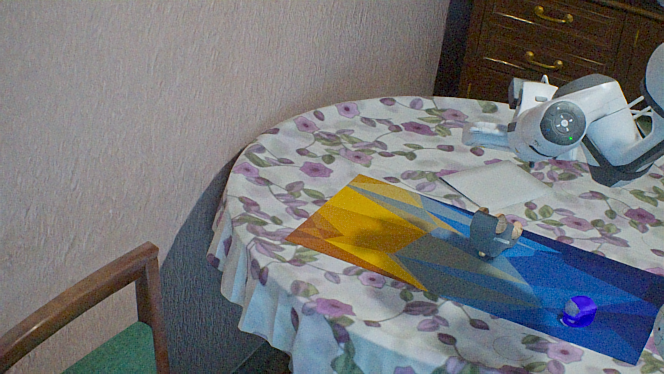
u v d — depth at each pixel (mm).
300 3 2837
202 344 2934
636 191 2794
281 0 2740
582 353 2198
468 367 2099
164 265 2625
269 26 2727
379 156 2772
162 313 2057
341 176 2665
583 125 1997
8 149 1983
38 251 2159
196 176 2633
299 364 2227
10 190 2024
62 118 2099
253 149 2689
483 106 3074
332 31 3060
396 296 2283
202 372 2985
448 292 2313
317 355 2215
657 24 3403
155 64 2329
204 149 2628
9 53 1905
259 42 2707
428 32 3740
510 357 2159
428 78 3880
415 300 2280
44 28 1969
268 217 2471
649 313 2339
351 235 2448
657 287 2428
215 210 2771
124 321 2537
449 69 4055
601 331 2264
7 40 1890
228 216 2462
